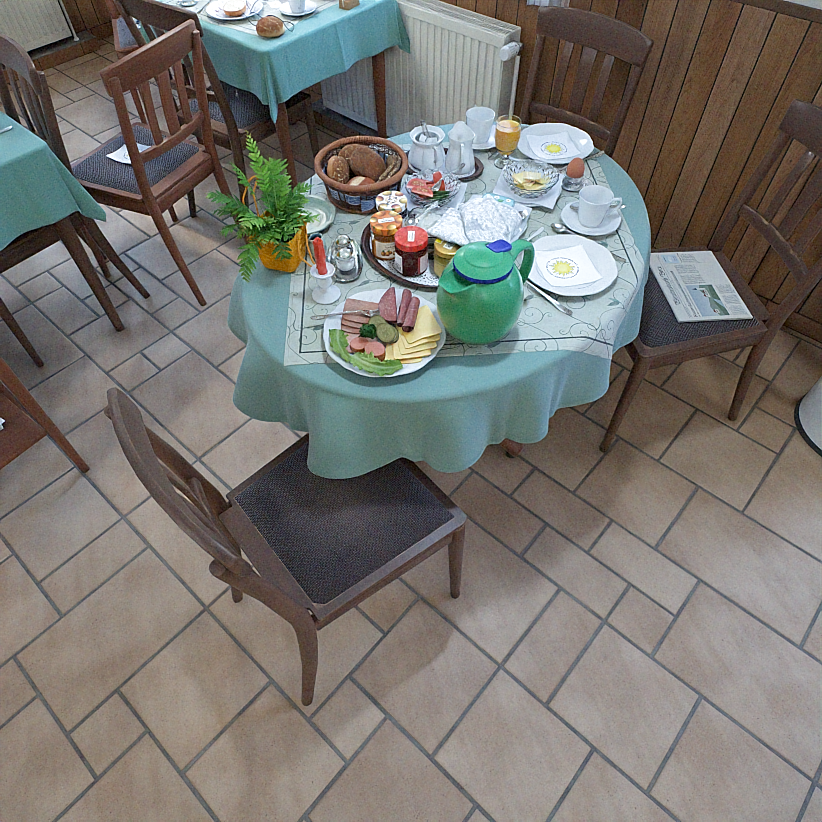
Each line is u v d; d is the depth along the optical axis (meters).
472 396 1.175
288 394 1.267
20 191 1.747
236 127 2.295
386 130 2.920
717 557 1.742
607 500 1.858
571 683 1.544
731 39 1.852
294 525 1.304
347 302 1.280
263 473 1.403
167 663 1.587
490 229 1.337
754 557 1.741
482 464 1.943
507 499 1.865
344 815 1.381
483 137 1.670
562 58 1.978
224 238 2.668
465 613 1.655
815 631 1.613
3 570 1.749
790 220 1.608
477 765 1.437
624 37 1.820
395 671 1.568
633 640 1.606
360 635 1.624
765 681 1.540
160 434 2.033
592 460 1.946
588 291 1.304
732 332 1.653
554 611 1.655
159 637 1.628
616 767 1.432
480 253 1.108
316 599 1.218
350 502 1.332
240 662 1.586
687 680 1.544
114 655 1.602
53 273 2.541
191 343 2.285
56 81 3.596
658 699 1.518
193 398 2.124
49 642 1.624
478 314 1.124
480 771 1.430
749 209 1.726
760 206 2.091
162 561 1.761
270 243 1.265
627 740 1.464
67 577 1.734
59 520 1.844
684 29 1.920
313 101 3.365
